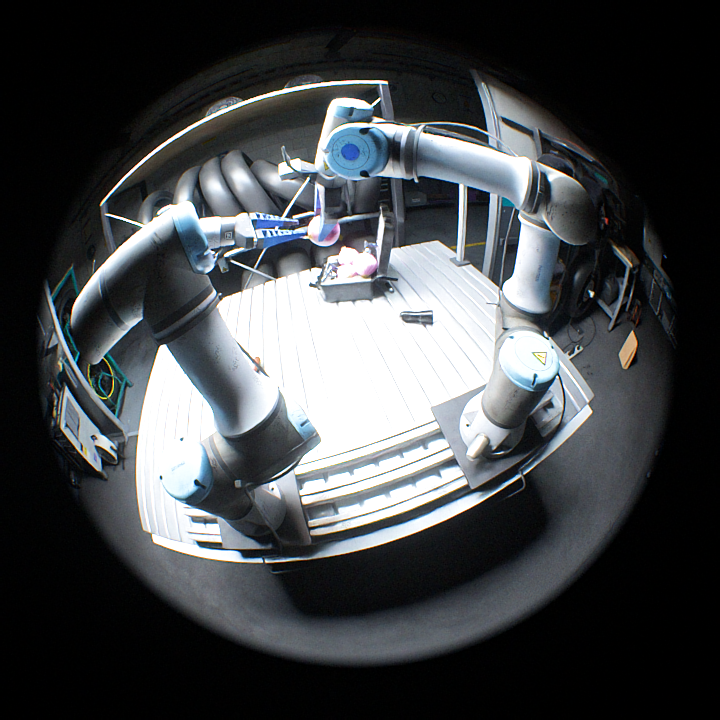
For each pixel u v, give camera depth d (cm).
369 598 69.0
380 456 44.7
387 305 75.5
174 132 169.2
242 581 72.7
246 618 44.1
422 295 77.0
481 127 295.6
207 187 80.1
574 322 169.1
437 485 36.5
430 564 79.8
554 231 16.2
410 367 59.2
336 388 57.1
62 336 58.2
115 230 233.4
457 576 70.5
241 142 251.4
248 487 24.9
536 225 23.1
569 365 50.3
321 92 65.5
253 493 30.5
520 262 29.4
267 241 42.6
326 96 75.4
